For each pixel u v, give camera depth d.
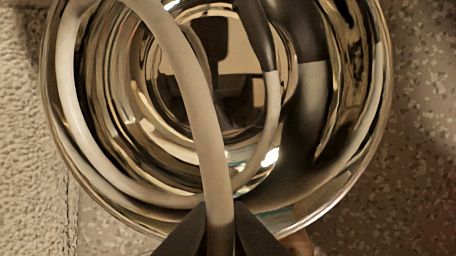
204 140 0.111
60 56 0.184
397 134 0.258
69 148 0.202
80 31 0.213
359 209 0.264
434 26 0.250
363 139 0.211
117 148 0.233
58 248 0.251
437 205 0.265
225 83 0.245
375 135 0.204
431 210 0.265
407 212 0.265
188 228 0.109
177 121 0.247
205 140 0.111
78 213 0.260
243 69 0.244
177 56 0.116
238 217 0.114
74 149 0.205
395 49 0.251
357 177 0.206
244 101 0.247
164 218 0.217
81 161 0.206
